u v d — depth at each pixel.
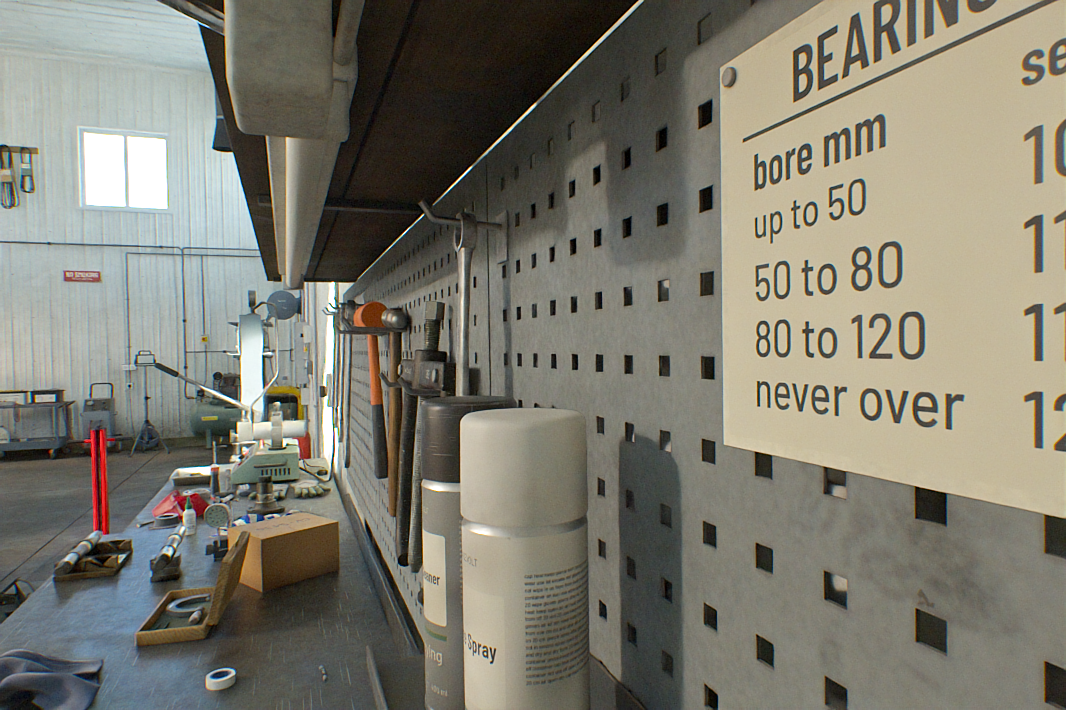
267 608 1.438
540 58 0.510
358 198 0.977
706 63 0.301
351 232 1.262
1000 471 0.179
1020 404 0.173
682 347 0.324
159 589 1.563
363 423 1.699
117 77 9.980
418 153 0.755
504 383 0.591
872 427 0.218
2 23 8.727
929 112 0.196
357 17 0.379
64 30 8.951
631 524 0.377
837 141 0.229
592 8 0.436
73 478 7.867
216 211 10.477
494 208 0.607
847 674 0.232
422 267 0.929
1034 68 0.168
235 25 0.295
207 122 10.416
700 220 0.308
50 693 1.067
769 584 0.269
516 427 0.319
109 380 10.014
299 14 0.303
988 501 0.182
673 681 0.339
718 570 0.301
